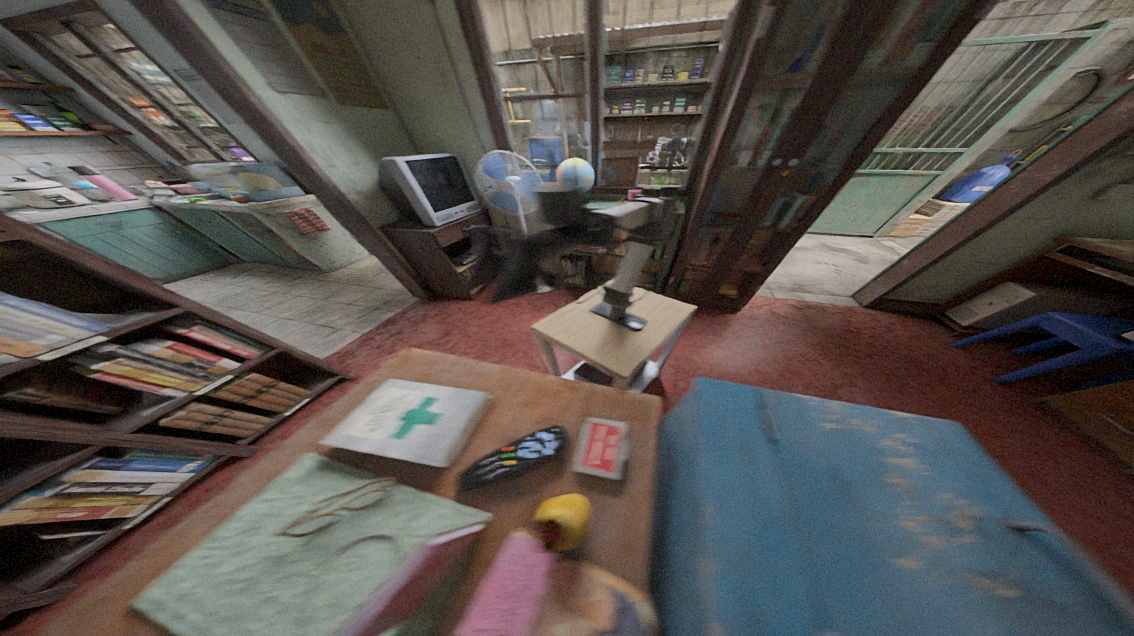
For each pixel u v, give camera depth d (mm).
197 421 880
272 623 277
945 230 1414
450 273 1756
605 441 426
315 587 299
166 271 2252
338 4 1145
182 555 327
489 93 1296
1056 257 1203
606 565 314
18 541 758
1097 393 1011
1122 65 1976
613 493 376
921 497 273
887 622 204
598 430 442
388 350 1526
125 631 277
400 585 219
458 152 1588
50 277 720
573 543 245
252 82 972
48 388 707
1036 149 2440
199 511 365
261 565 315
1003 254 1342
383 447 410
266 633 272
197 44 854
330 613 283
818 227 3046
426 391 499
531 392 527
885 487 281
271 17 979
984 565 230
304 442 446
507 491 380
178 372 819
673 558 332
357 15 1160
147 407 805
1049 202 1131
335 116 1225
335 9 1139
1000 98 2087
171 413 850
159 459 828
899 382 1280
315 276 2365
